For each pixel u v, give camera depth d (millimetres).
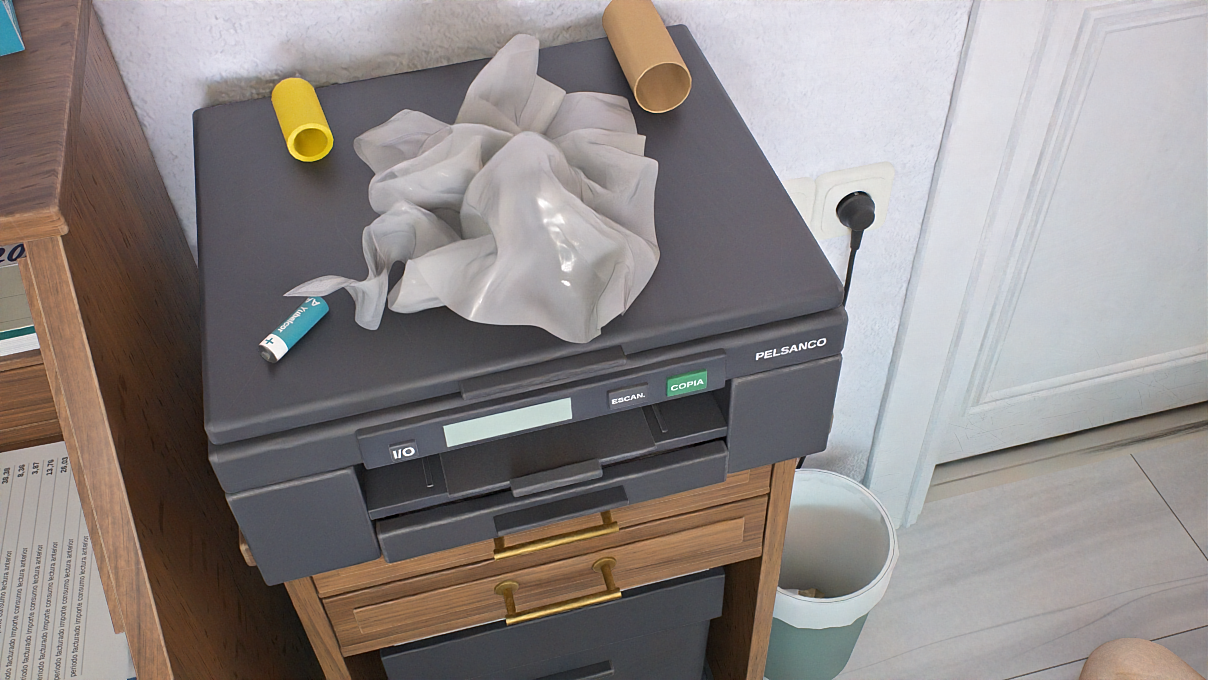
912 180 1173
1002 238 1271
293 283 720
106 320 681
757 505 968
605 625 1085
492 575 942
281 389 659
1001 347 1529
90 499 644
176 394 822
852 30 1019
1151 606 1553
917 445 1505
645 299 701
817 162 1122
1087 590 1572
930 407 1449
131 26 850
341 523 728
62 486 789
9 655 701
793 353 727
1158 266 1500
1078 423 1732
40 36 719
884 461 1512
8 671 694
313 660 1189
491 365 669
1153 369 1664
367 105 850
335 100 856
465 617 978
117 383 676
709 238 737
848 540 1462
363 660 1123
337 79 924
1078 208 1376
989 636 1530
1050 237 1401
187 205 974
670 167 788
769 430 781
